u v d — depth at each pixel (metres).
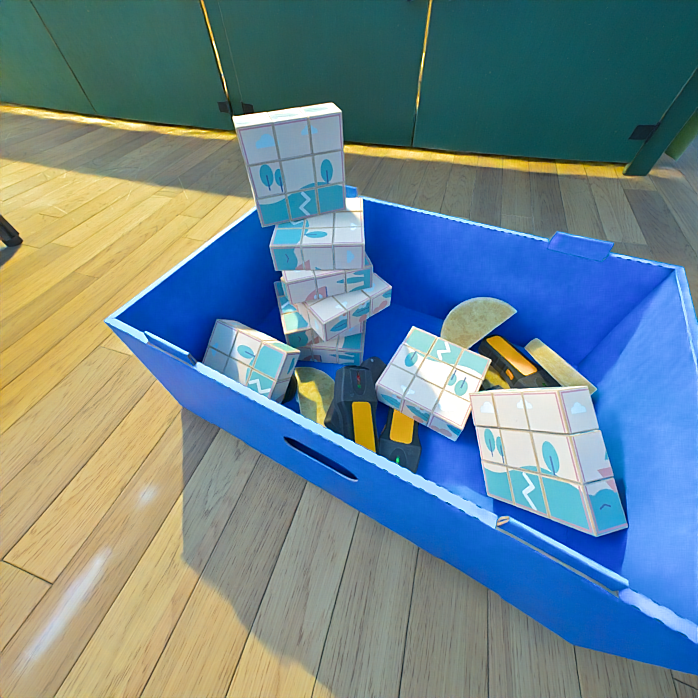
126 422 0.537
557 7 0.815
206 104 1.274
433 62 0.955
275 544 0.417
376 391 0.494
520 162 1.117
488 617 0.368
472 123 1.032
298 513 0.439
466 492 0.445
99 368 0.610
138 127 1.491
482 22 0.868
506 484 0.396
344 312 0.489
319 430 0.285
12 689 0.354
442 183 1.039
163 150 1.306
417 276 0.608
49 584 0.405
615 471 0.365
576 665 0.346
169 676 0.350
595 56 0.852
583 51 0.852
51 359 0.629
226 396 0.339
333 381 0.539
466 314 0.553
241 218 0.522
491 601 0.375
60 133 1.451
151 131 1.454
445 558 0.371
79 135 1.434
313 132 0.413
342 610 0.374
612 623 0.242
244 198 1.022
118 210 1.000
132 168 1.200
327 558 0.406
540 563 0.232
